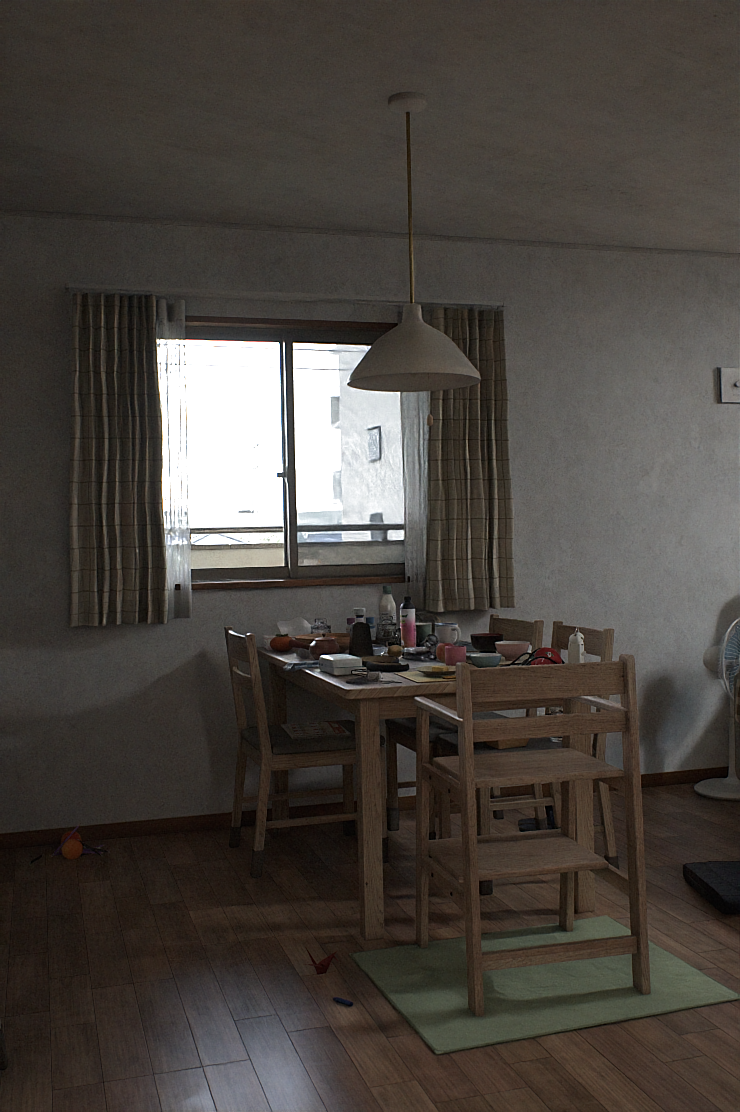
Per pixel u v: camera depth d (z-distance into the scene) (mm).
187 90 3153
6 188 3970
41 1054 2492
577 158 3794
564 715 2738
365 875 3149
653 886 3584
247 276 4479
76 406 4136
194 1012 2697
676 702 5044
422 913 3063
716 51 2978
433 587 4593
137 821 4349
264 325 4511
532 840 3113
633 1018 2599
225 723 4455
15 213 4215
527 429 4832
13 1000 2795
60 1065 2437
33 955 3101
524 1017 2613
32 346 4242
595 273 4925
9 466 4219
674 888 3559
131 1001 2772
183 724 4408
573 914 3175
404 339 3138
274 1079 2351
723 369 5080
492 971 2895
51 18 2707
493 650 3840
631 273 4976
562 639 4002
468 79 3122
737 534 5135
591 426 4920
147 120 3368
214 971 2954
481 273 4769
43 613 4255
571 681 2748
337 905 3468
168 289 4267
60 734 4273
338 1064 2411
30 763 4242
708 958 2965
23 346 4233
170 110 3295
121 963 3026
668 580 5031
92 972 2967
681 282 5049
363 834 3147
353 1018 2643
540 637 4099
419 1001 2718
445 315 4580
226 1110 2226
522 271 4824
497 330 4647
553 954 2697
